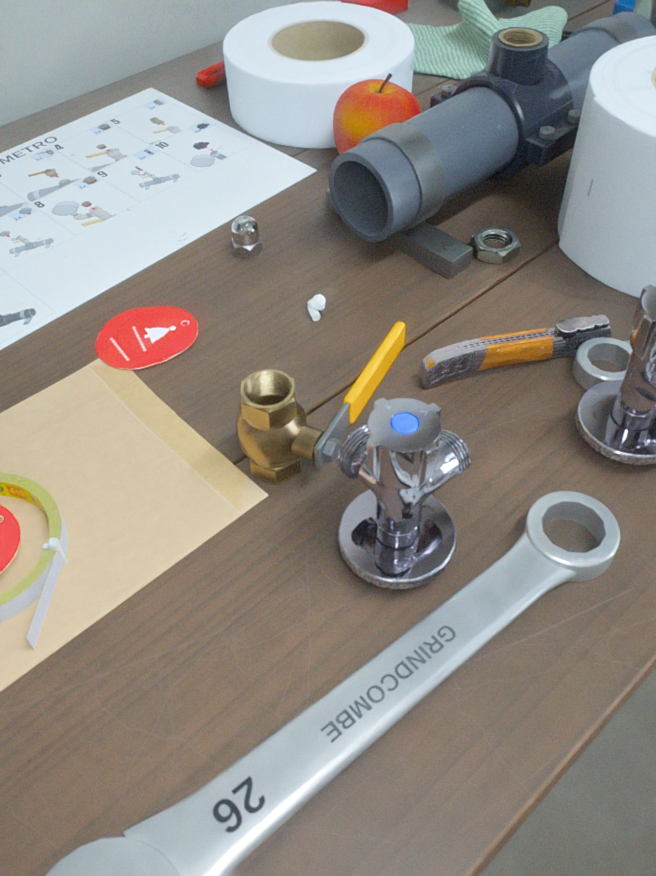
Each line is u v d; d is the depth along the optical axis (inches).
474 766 12.54
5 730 13.10
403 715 12.88
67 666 13.82
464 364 17.65
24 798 12.39
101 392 18.19
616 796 43.80
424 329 19.40
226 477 16.46
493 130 20.76
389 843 11.84
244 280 20.82
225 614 14.41
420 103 26.96
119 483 16.40
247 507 15.93
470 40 29.11
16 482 15.63
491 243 21.63
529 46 20.59
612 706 13.14
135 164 24.75
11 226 22.67
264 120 24.97
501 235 21.36
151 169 24.53
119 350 19.01
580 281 20.46
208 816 11.80
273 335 19.37
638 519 15.56
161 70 29.09
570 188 20.55
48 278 21.04
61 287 20.77
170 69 29.13
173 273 21.09
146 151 25.25
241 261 21.37
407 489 13.08
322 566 15.03
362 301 20.14
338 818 12.09
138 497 16.15
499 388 18.00
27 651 13.92
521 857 41.91
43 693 13.51
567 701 13.20
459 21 31.33
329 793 12.33
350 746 12.41
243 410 14.94
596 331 18.19
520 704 13.18
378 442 12.26
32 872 11.70
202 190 23.68
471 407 17.64
